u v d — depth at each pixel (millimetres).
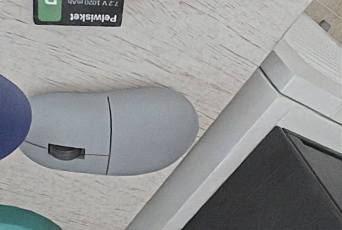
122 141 240
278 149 311
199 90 284
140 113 238
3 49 230
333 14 1220
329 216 260
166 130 247
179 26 250
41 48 235
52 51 238
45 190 302
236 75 284
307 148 327
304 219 274
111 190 320
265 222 299
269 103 312
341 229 251
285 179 297
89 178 307
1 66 235
